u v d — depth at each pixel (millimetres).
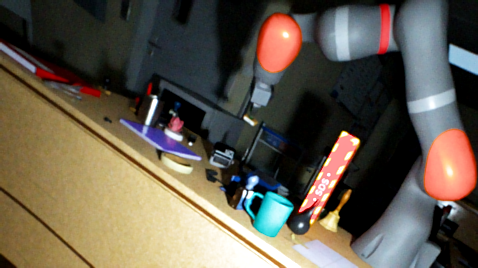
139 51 3199
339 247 1152
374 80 4720
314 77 3419
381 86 5081
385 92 5387
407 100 1020
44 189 1182
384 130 5986
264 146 3421
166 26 3107
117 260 1095
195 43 3020
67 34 3431
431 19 843
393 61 4916
